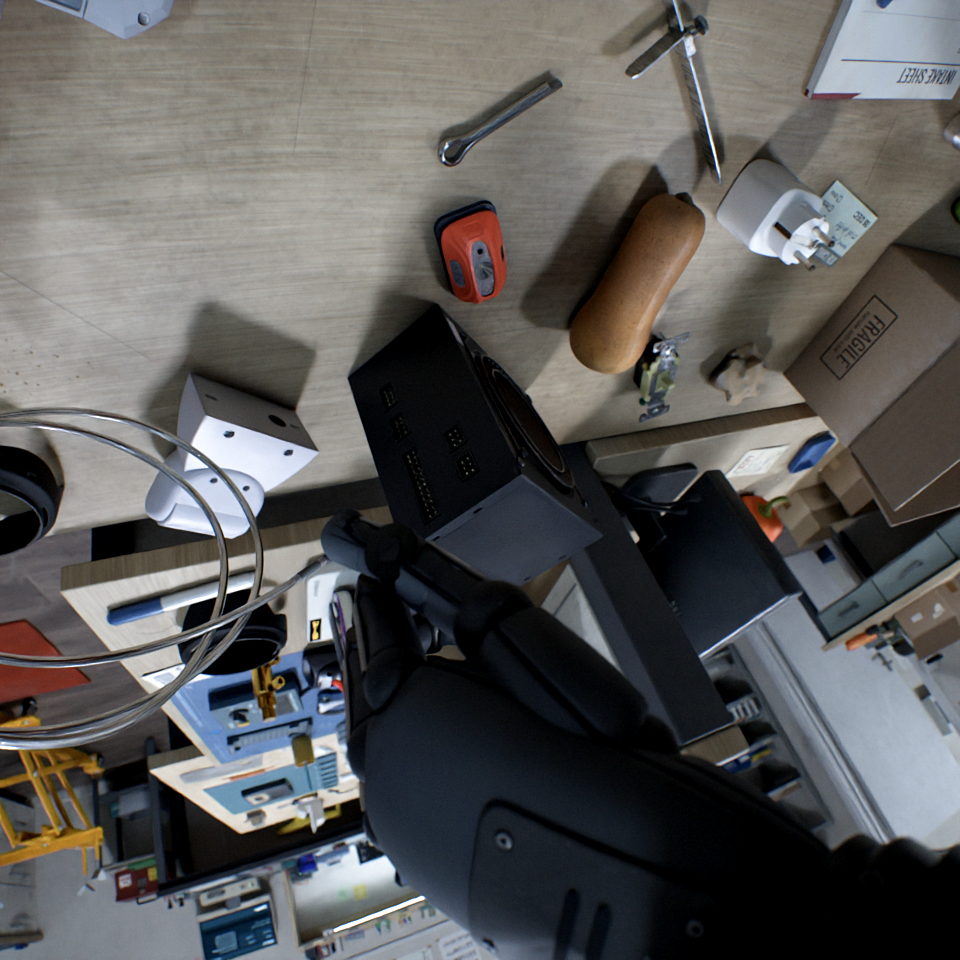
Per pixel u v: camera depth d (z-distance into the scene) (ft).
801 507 9.255
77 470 1.321
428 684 0.355
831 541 10.705
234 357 1.227
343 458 1.621
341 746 3.255
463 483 1.095
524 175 1.111
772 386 2.121
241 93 0.840
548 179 1.135
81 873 9.996
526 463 1.111
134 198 0.905
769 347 1.900
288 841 10.962
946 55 1.136
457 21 0.856
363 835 9.494
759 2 0.964
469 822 0.311
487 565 1.297
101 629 1.660
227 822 5.292
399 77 0.897
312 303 1.187
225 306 1.123
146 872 9.683
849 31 1.032
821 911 0.210
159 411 1.271
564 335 1.521
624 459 2.110
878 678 12.914
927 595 7.549
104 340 1.087
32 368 1.076
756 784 12.988
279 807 5.470
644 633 1.650
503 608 0.383
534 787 0.297
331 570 1.745
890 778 11.296
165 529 1.709
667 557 2.243
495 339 1.449
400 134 0.971
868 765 11.371
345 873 10.787
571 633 0.370
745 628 1.952
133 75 0.771
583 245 1.300
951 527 6.869
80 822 10.498
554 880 0.279
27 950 9.104
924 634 7.675
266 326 1.193
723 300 1.621
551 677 0.334
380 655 0.387
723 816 0.270
